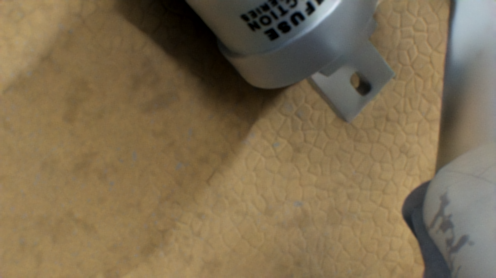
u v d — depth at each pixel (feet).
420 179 0.798
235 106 0.716
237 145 0.725
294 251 0.768
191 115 0.704
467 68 0.559
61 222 0.687
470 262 0.231
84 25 0.657
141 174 0.701
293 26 0.615
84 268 0.703
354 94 0.686
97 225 0.698
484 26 0.559
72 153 0.677
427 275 0.244
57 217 0.685
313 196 0.762
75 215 0.689
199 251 0.735
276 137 0.736
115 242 0.707
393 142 0.778
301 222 0.764
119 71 0.675
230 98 0.713
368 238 0.793
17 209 0.672
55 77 0.658
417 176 0.796
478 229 0.237
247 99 0.718
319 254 0.778
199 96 0.703
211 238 0.736
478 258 0.230
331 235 0.778
